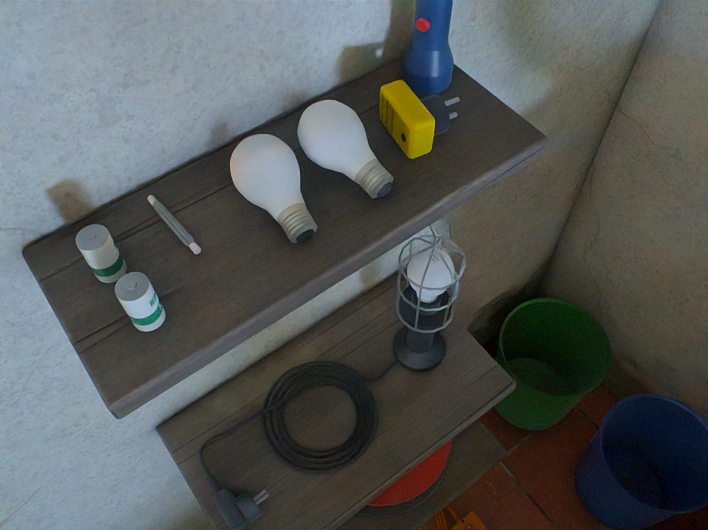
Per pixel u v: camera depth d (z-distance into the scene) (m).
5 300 0.594
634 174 1.215
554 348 1.622
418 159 0.612
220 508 0.831
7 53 0.444
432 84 0.651
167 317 0.520
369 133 0.632
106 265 0.519
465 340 0.996
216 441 0.912
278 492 0.872
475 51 0.783
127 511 1.070
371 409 0.936
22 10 0.431
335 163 0.573
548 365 1.684
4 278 0.576
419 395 0.947
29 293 0.606
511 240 1.317
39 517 0.905
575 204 1.396
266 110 0.634
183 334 0.511
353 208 0.580
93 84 0.500
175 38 0.517
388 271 1.056
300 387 0.956
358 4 0.612
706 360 1.309
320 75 0.646
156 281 0.539
